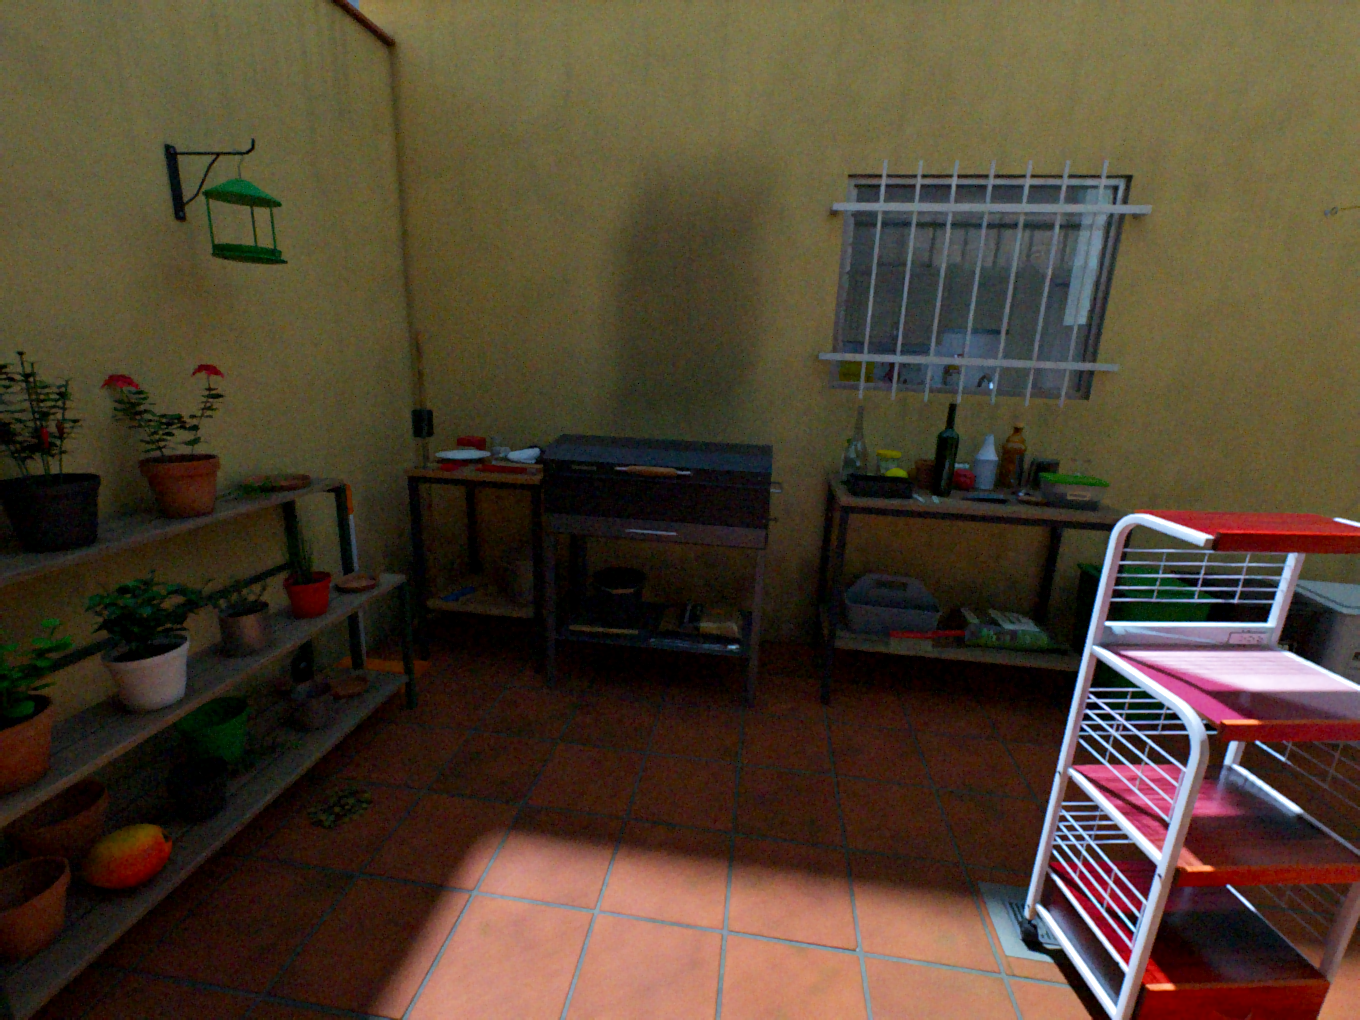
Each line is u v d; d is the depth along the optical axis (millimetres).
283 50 1939
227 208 1783
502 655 2600
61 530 1259
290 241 2021
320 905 1418
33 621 1375
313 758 1702
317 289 2155
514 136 2463
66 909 1229
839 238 2386
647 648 2711
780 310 2478
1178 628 1220
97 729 1222
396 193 2557
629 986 1264
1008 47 2167
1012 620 2370
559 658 2592
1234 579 2314
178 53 1608
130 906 1241
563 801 1774
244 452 1901
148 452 1454
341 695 1979
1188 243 2230
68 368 1408
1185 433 2379
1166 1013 1112
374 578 2018
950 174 2286
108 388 1496
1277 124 2112
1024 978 1315
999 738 2161
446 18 2396
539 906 1437
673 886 1506
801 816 1753
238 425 1872
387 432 2612
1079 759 2058
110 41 1446
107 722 1241
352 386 2372
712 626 2369
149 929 1345
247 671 1456
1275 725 960
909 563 2648
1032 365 2335
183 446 1700
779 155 2347
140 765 1643
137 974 1251
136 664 1233
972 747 2100
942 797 1853
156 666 1258
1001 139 2235
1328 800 1907
